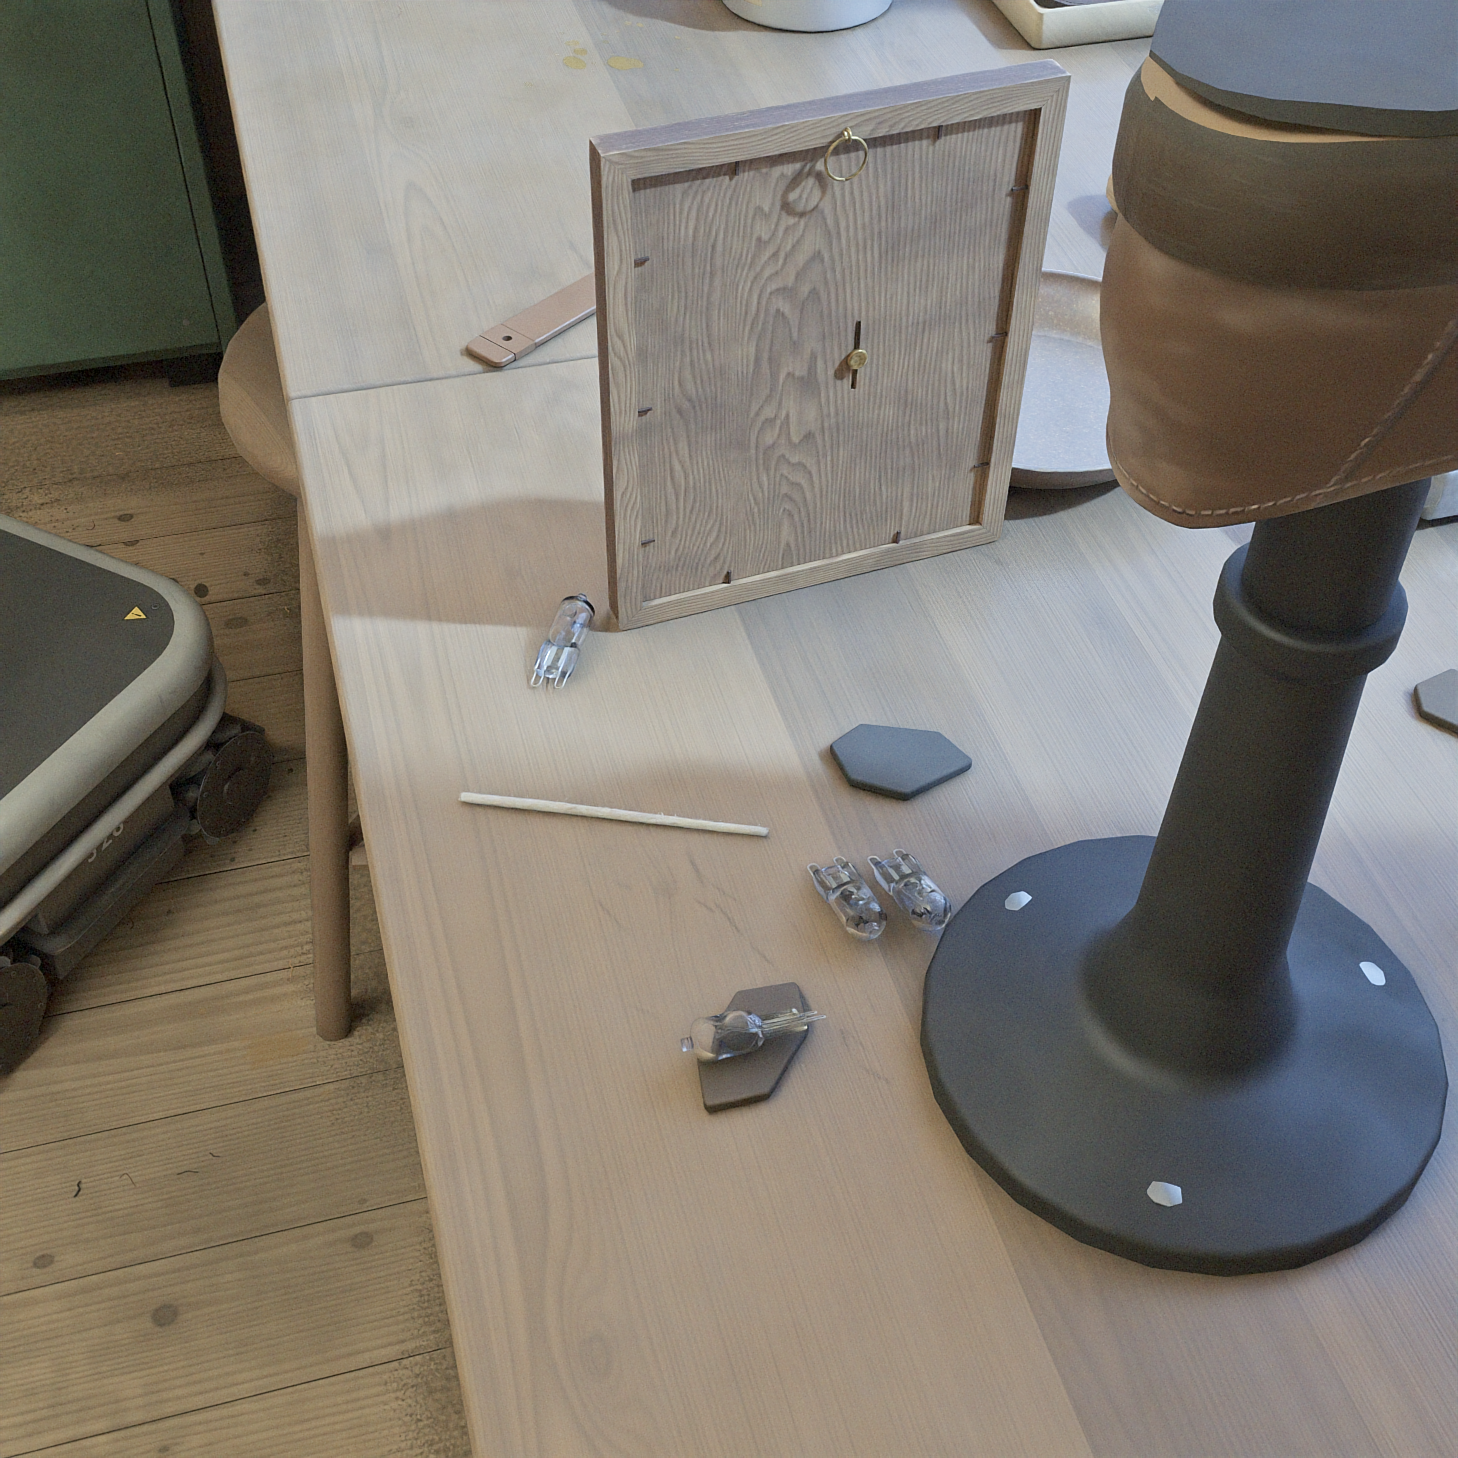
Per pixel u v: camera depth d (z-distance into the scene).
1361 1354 0.474
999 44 1.020
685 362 0.601
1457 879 0.589
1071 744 0.631
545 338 0.802
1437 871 0.591
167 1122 1.574
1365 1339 0.477
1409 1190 0.499
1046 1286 0.486
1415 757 0.628
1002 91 0.572
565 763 0.622
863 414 0.644
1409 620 0.679
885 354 0.629
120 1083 1.601
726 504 0.649
